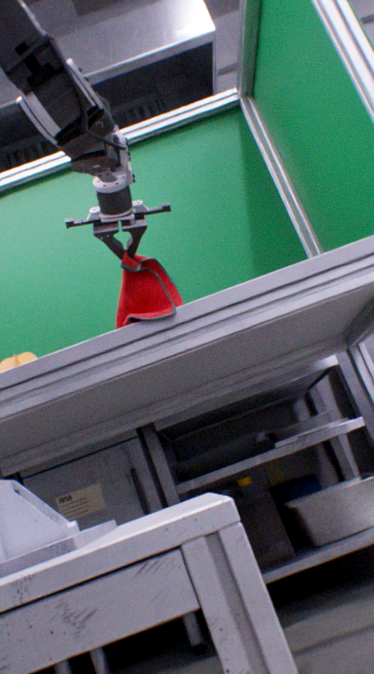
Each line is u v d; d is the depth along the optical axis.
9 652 0.366
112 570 0.396
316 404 2.651
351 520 2.000
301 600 2.147
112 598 0.372
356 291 1.040
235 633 0.364
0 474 0.612
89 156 0.837
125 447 2.002
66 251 1.909
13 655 0.366
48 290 1.885
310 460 2.688
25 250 1.920
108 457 1.999
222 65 3.110
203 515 0.380
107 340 1.010
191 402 1.722
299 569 1.895
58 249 1.913
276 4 1.463
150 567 0.376
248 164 1.930
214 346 1.284
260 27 1.635
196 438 2.743
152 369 1.285
